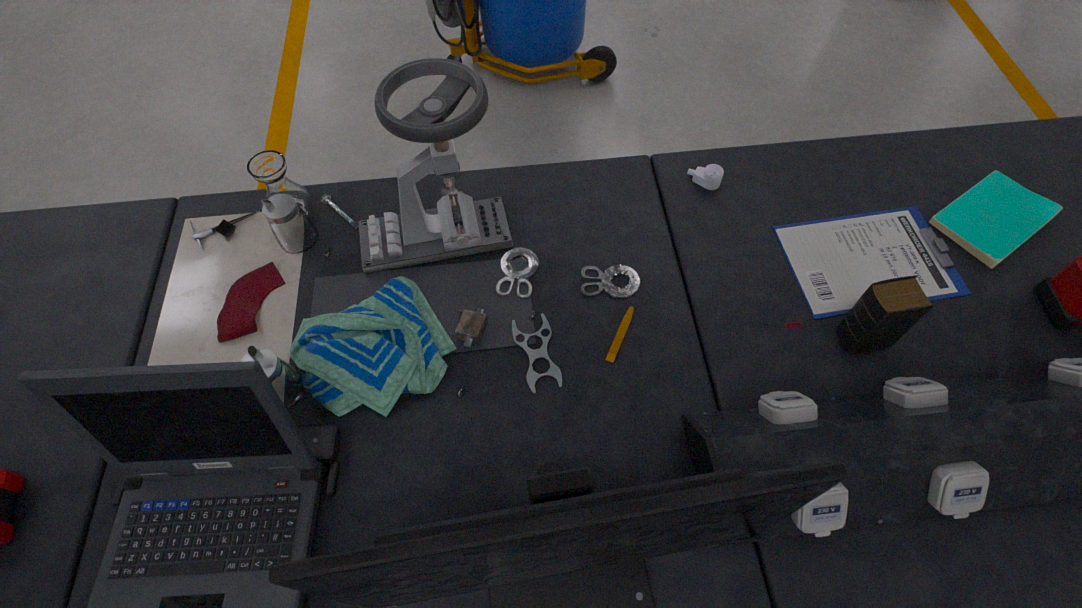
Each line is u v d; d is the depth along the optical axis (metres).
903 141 1.367
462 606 0.876
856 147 1.358
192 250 1.208
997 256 1.175
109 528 0.933
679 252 1.209
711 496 0.554
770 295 1.153
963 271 1.182
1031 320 1.124
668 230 1.239
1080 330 1.113
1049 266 1.188
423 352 1.066
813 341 1.102
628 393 1.049
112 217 1.254
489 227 1.212
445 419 1.024
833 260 1.192
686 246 1.214
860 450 0.888
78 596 0.883
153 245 1.216
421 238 1.181
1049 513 0.943
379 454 0.993
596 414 1.029
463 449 0.997
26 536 0.927
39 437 1.009
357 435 1.010
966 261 1.194
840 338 1.097
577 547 0.639
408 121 0.929
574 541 0.604
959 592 0.885
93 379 0.762
